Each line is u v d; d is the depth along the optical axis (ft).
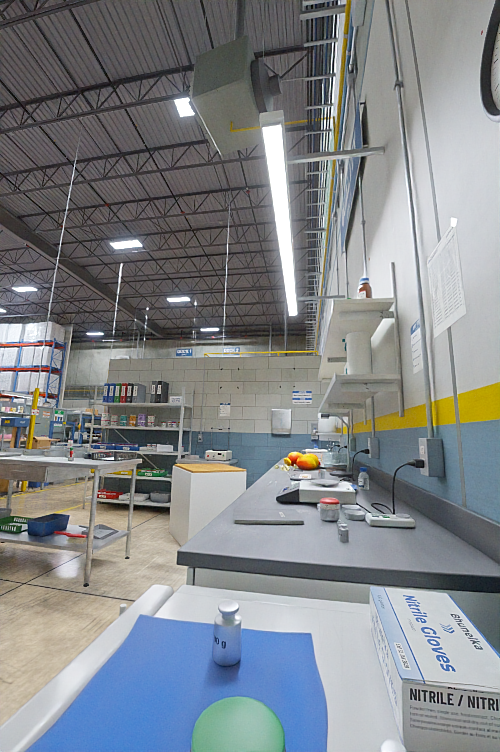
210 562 2.200
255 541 2.500
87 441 35.808
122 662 1.320
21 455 9.680
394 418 4.922
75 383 83.246
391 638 1.206
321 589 2.048
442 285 3.125
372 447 6.014
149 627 1.581
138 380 17.543
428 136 3.366
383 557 2.203
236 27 12.783
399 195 4.490
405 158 3.927
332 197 12.786
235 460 15.144
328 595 2.034
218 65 11.691
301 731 1.017
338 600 2.018
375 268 6.153
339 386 4.991
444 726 0.936
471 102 2.457
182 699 1.141
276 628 1.617
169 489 16.087
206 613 1.741
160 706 1.105
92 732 0.984
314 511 3.572
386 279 5.328
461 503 2.755
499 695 0.922
